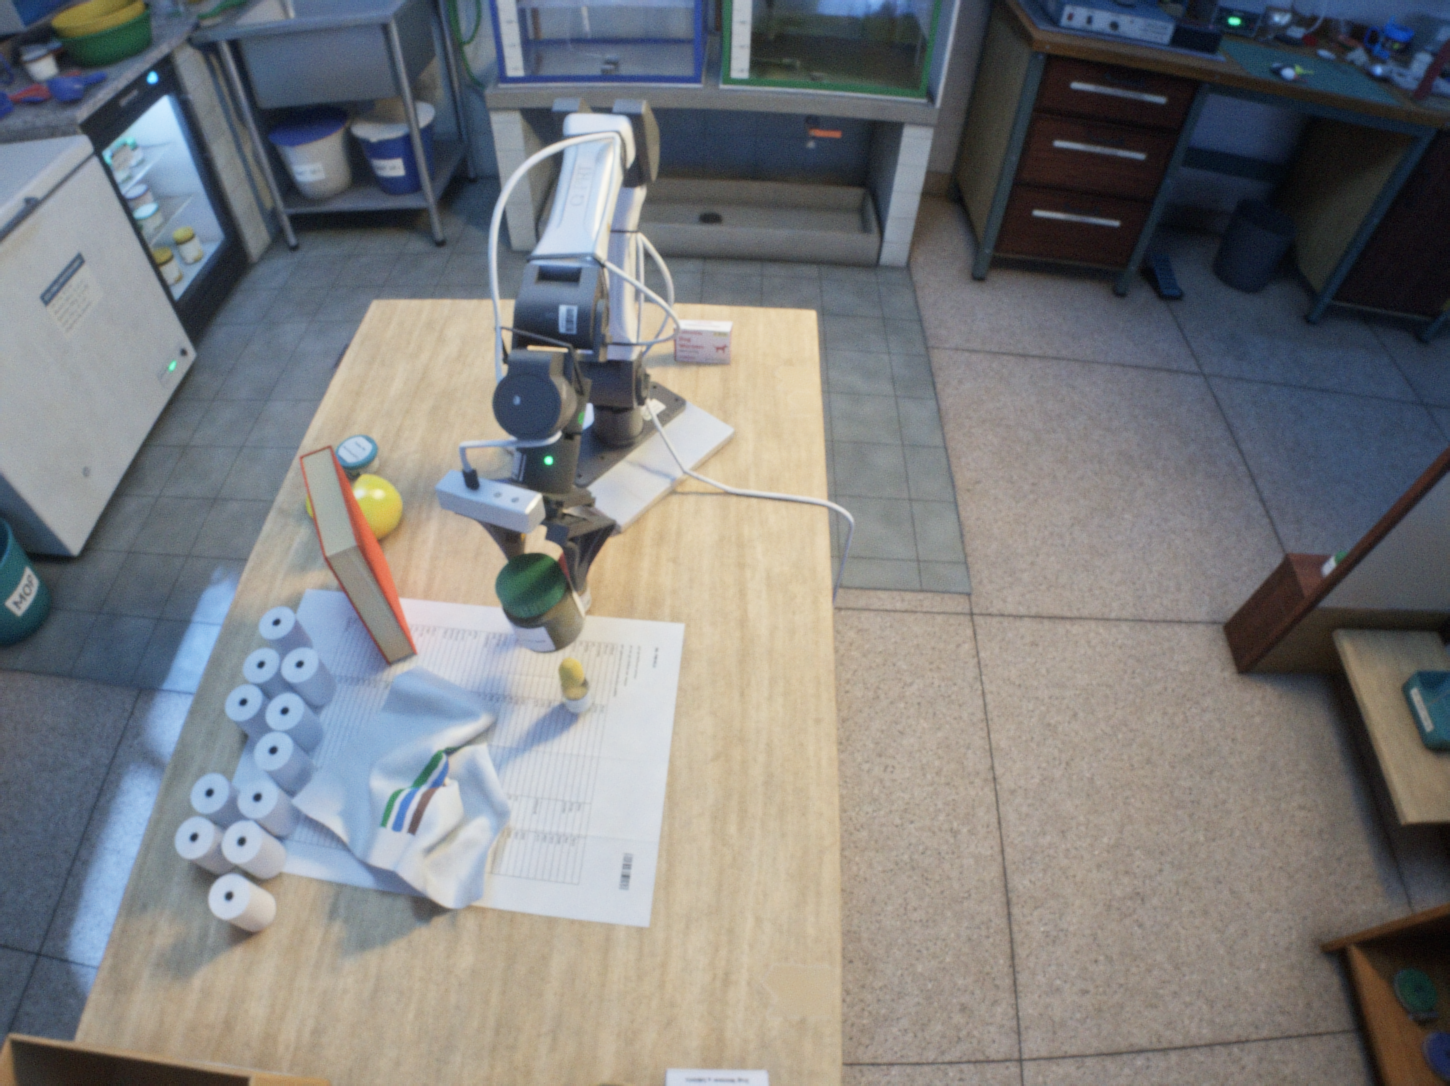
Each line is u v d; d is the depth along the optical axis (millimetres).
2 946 1387
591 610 924
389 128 2548
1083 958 1449
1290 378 2527
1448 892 1476
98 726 1705
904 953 1469
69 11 1980
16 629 1787
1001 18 2375
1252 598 1790
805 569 961
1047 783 1676
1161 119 2194
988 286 2750
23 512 1791
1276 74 2042
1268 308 2779
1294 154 2733
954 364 2487
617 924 718
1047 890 1536
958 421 2333
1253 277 2763
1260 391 2475
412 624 907
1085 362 2518
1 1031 1291
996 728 1756
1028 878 1552
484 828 761
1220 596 1971
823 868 752
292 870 734
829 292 2689
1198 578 2005
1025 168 2395
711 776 808
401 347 1199
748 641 902
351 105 2904
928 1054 1353
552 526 686
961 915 1511
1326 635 1676
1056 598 1965
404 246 2859
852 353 2499
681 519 1004
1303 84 2014
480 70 2798
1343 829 1579
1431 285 2505
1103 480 2207
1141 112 2187
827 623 917
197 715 830
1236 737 1729
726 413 1115
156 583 1951
